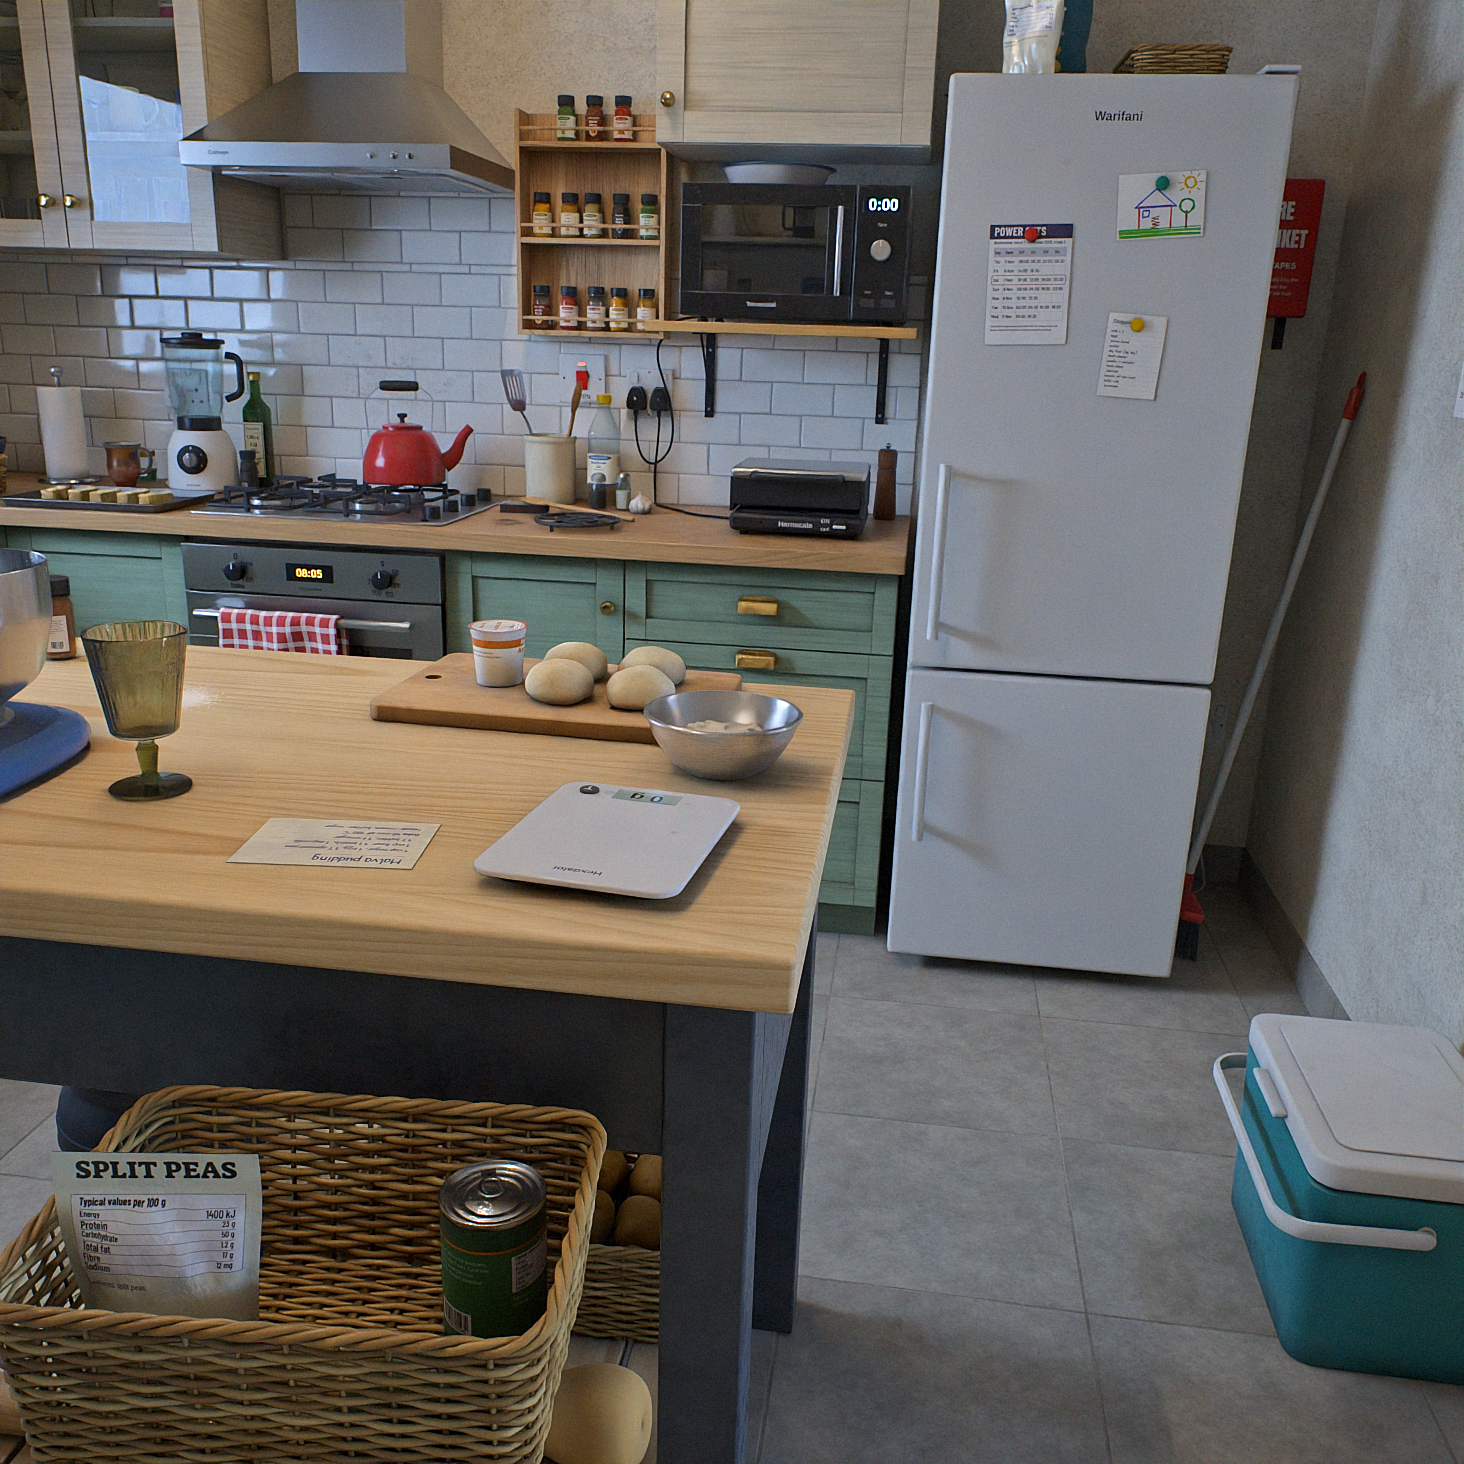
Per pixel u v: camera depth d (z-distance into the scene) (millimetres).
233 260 3288
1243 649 3201
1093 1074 2465
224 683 1561
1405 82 2573
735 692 1360
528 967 947
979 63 2917
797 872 1064
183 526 2846
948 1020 2644
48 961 1058
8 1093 2298
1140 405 2436
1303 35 2810
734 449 3239
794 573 2721
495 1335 908
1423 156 2447
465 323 3247
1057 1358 1773
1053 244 2377
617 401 3247
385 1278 998
